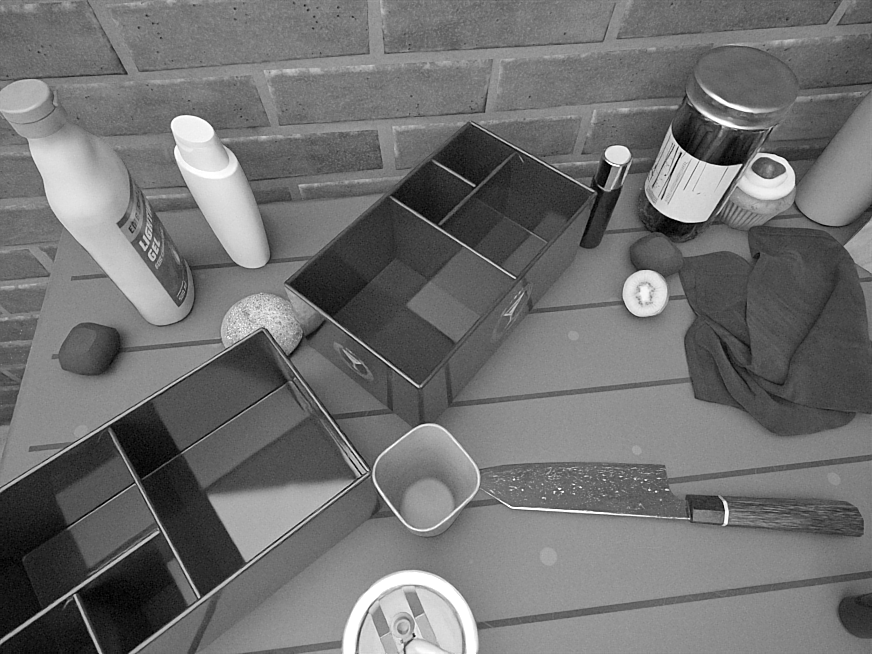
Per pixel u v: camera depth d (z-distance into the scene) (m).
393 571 0.459
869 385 0.512
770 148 0.716
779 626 0.443
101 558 0.458
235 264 0.605
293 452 0.503
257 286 0.592
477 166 0.609
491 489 0.489
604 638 0.437
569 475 0.495
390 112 0.599
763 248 0.622
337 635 0.436
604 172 0.526
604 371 0.549
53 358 0.548
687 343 0.561
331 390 0.536
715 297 0.587
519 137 0.652
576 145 0.675
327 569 0.459
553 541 0.472
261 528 0.471
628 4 0.528
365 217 0.514
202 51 0.519
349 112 0.593
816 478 0.500
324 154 0.640
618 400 0.534
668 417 0.526
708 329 0.550
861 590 0.456
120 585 0.393
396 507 0.462
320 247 0.618
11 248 0.715
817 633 0.441
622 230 0.633
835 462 0.507
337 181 0.680
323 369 0.546
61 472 0.416
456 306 0.578
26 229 0.684
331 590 0.452
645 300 0.558
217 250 0.614
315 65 0.546
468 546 0.469
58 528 0.463
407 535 0.473
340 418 0.522
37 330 0.565
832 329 0.542
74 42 0.497
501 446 0.511
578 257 0.615
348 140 0.627
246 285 0.592
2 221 0.669
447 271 0.553
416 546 0.469
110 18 0.486
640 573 0.460
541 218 0.600
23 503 0.412
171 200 0.673
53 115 0.387
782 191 0.583
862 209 0.612
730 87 0.479
